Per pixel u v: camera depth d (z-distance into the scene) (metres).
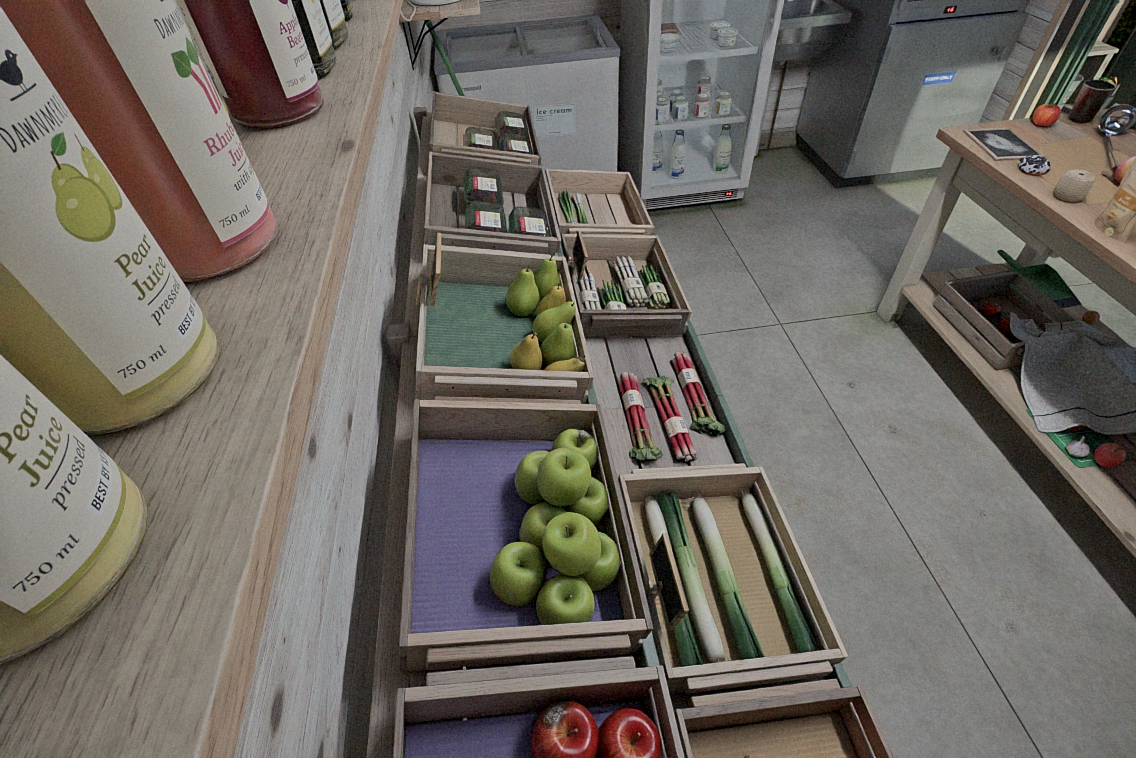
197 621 0.193
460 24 2.976
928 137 3.079
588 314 1.462
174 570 0.206
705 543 1.098
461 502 0.866
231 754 0.181
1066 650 1.582
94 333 0.218
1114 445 1.721
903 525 1.860
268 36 0.429
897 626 1.647
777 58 3.084
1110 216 1.502
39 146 0.188
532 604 0.776
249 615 0.203
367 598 0.831
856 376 2.313
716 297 2.697
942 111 2.983
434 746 0.641
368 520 0.884
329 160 0.427
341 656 0.708
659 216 3.205
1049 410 1.871
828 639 0.950
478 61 2.576
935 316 2.249
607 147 2.914
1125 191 1.470
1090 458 1.770
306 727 0.594
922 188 3.272
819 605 0.973
